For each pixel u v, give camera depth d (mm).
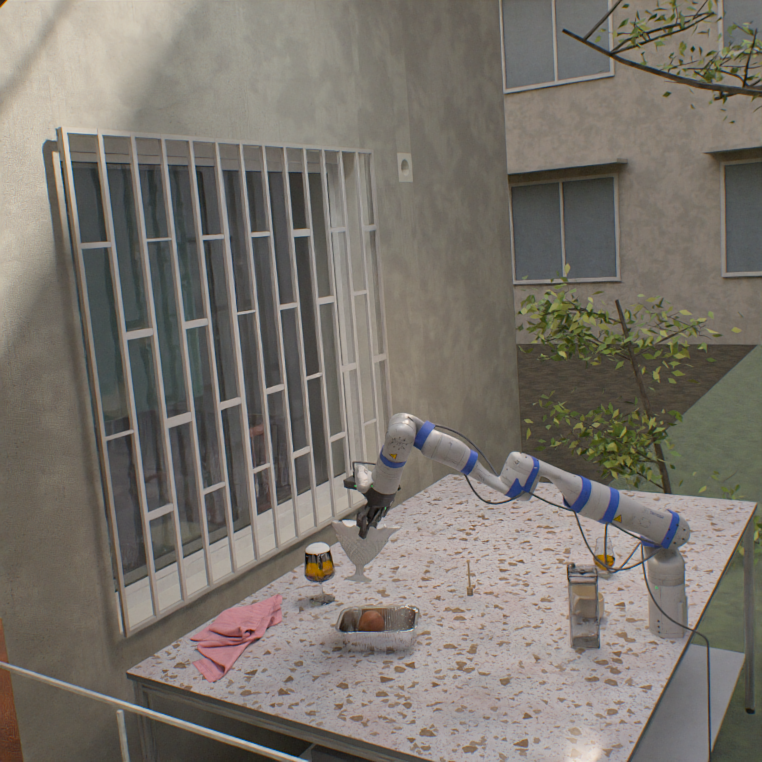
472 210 4270
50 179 2203
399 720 1950
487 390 4459
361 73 3407
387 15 3562
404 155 3701
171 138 2510
